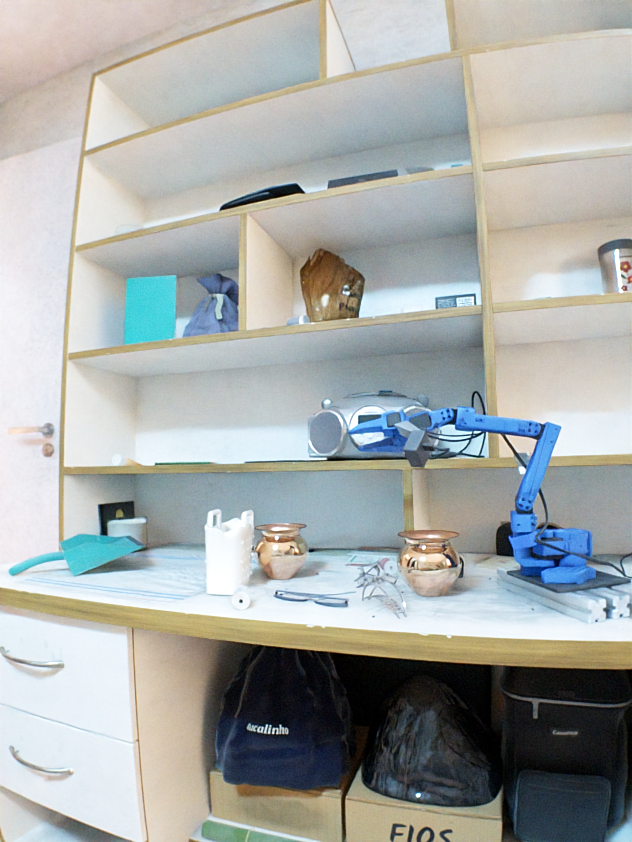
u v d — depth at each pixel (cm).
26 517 143.1
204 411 139.5
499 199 104.4
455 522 117.0
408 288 124.6
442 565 74.8
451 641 59.5
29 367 147.0
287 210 108.3
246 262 107.8
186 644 91.6
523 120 117.2
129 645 76.3
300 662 92.8
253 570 100.4
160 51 121.9
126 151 125.8
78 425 124.3
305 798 87.2
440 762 82.4
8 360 149.1
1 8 132.3
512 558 103.2
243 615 69.5
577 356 111.6
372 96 109.6
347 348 117.0
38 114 174.8
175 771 84.3
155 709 81.0
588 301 86.5
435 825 78.7
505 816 90.5
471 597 76.5
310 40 121.8
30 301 149.1
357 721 114.4
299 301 133.3
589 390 110.4
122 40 162.3
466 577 90.3
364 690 115.5
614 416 108.4
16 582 86.1
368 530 123.1
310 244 125.8
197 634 69.9
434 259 123.2
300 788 84.3
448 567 75.0
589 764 80.3
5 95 180.6
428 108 113.8
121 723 75.2
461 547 116.2
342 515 125.4
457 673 110.2
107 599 77.2
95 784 76.2
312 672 92.4
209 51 123.6
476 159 94.2
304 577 93.3
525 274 116.4
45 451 142.4
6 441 146.8
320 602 74.2
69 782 78.0
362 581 86.0
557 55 94.7
